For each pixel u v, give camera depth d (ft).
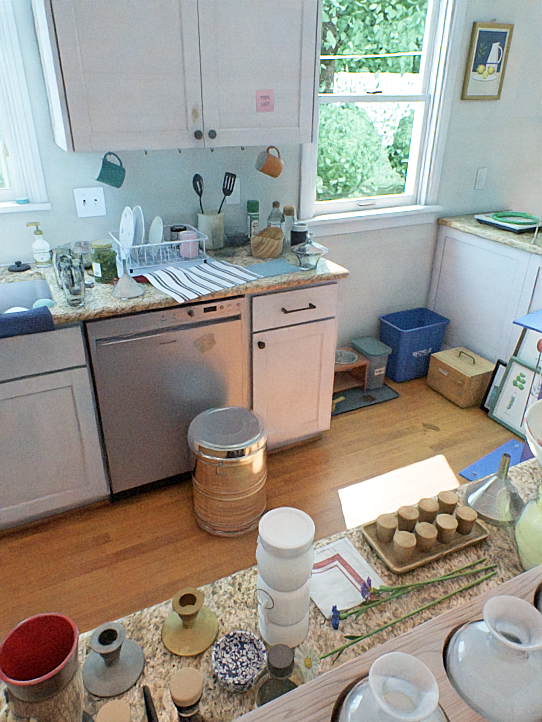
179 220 8.154
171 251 7.716
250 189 8.460
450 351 10.388
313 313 7.442
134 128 6.380
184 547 6.864
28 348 5.878
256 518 7.092
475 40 9.106
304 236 7.883
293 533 2.230
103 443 6.998
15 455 6.359
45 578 6.424
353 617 2.591
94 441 6.730
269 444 8.108
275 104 7.020
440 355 10.231
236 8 6.340
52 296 6.531
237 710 2.207
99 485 7.039
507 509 3.134
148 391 6.771
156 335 6.497
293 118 7.209
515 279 9.208
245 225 8.678
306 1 6.642
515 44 9.573
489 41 9.264
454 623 1.846
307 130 7.347
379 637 2.501
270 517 2.307
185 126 6.629
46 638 1.947
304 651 2.330
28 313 5.689
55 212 7.334
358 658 1.730
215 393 7.251
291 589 2.271
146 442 7.080
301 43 6.835
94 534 7.043
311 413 8.265
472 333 10.359
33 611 6.031
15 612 6.019
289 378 7.769
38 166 6.975
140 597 6.202
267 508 7.503
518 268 9.111
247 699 2.246
